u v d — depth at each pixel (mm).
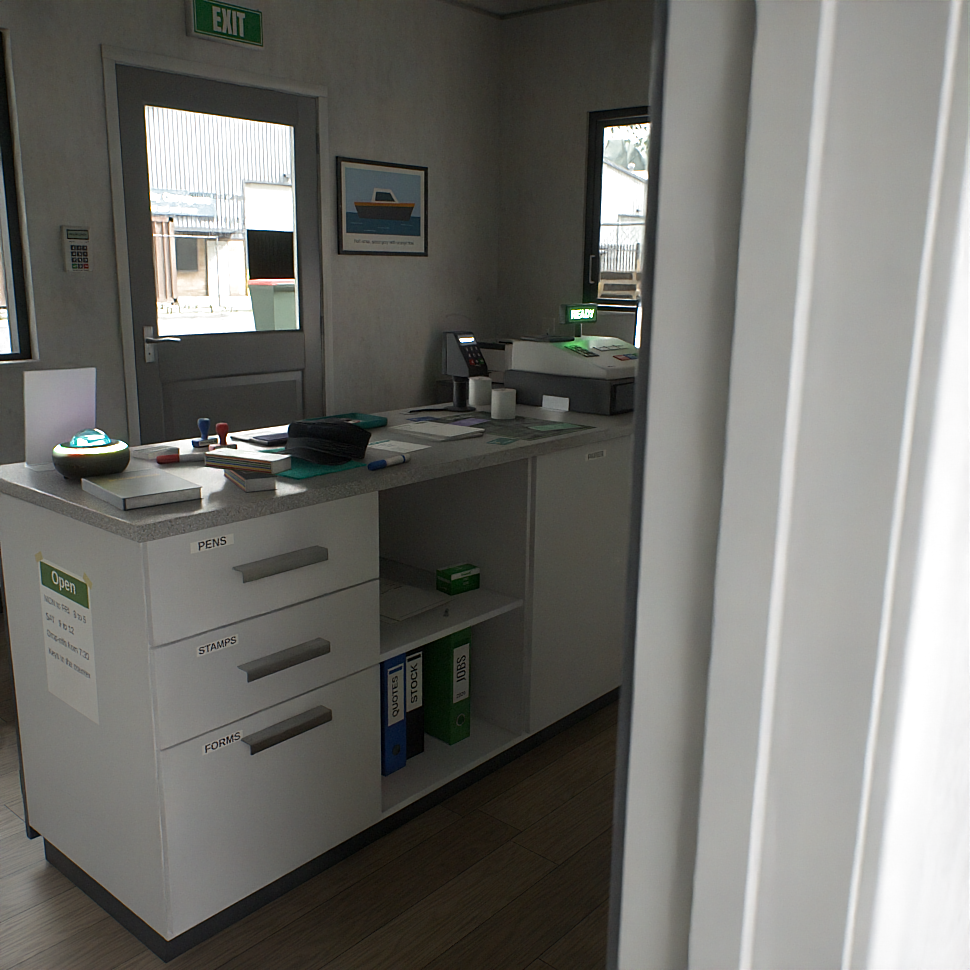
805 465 414
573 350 2946
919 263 371
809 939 450
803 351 404
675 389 450
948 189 366
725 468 426
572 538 2623
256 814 1926
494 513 2553
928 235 368
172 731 1744
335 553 1975
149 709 1730
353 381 4952
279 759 1949
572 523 2611
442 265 5307
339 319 4817
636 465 478
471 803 2483
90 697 1880
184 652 1737
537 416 2835
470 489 2596
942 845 555
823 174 389
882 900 432
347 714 2076
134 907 1906
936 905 568
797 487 418
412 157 5013
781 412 405
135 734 1782
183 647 1733
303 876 2149
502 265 5628
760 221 397
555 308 5430
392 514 2818
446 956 1933
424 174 5081
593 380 2867
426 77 4998
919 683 415
